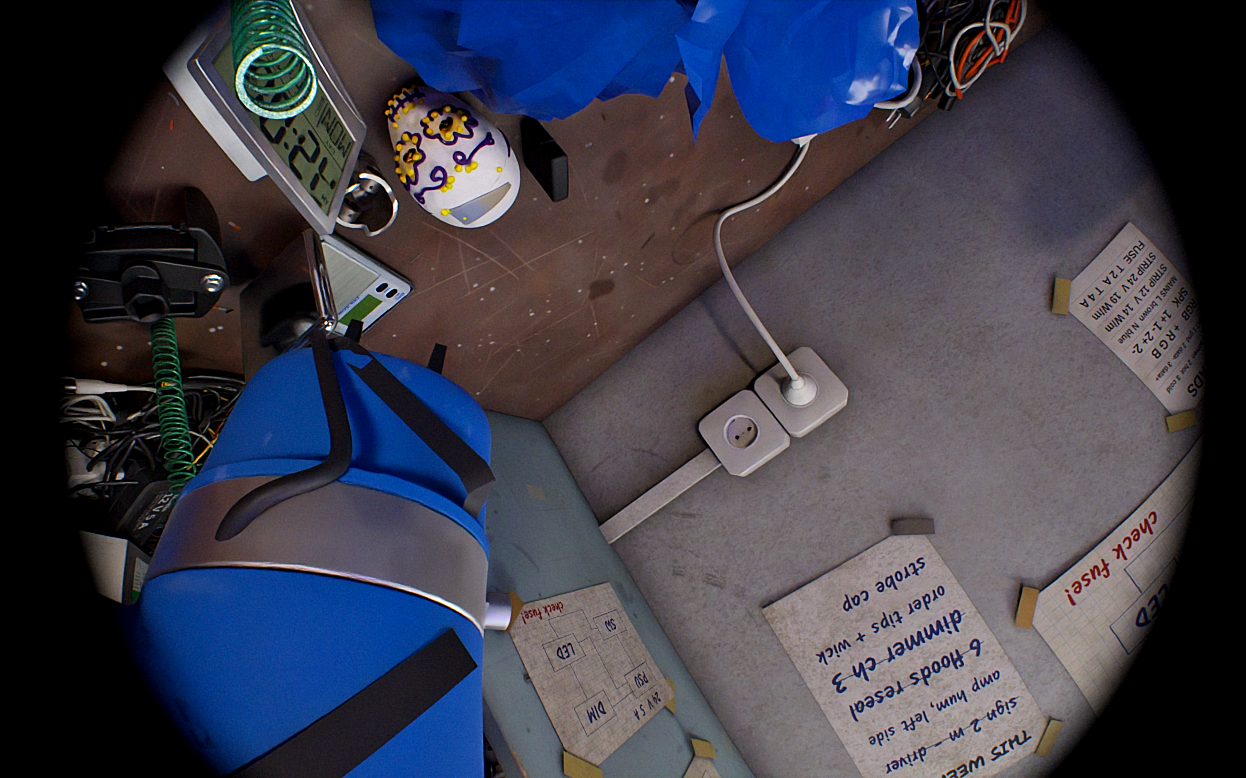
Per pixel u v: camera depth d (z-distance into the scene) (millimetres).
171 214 254
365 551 90
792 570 590
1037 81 577
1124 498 468
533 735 347
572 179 409
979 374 552
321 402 120
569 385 709
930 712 501
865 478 580
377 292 380
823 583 573
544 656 417
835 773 524
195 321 317
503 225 410
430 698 81
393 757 72
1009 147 580
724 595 614
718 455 607
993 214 576
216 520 85
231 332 343
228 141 242
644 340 725
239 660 69
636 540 671
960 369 561
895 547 552
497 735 330
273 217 296
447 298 443
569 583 528
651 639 588
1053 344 526
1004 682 479
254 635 72
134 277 221
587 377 719
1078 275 525
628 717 448
